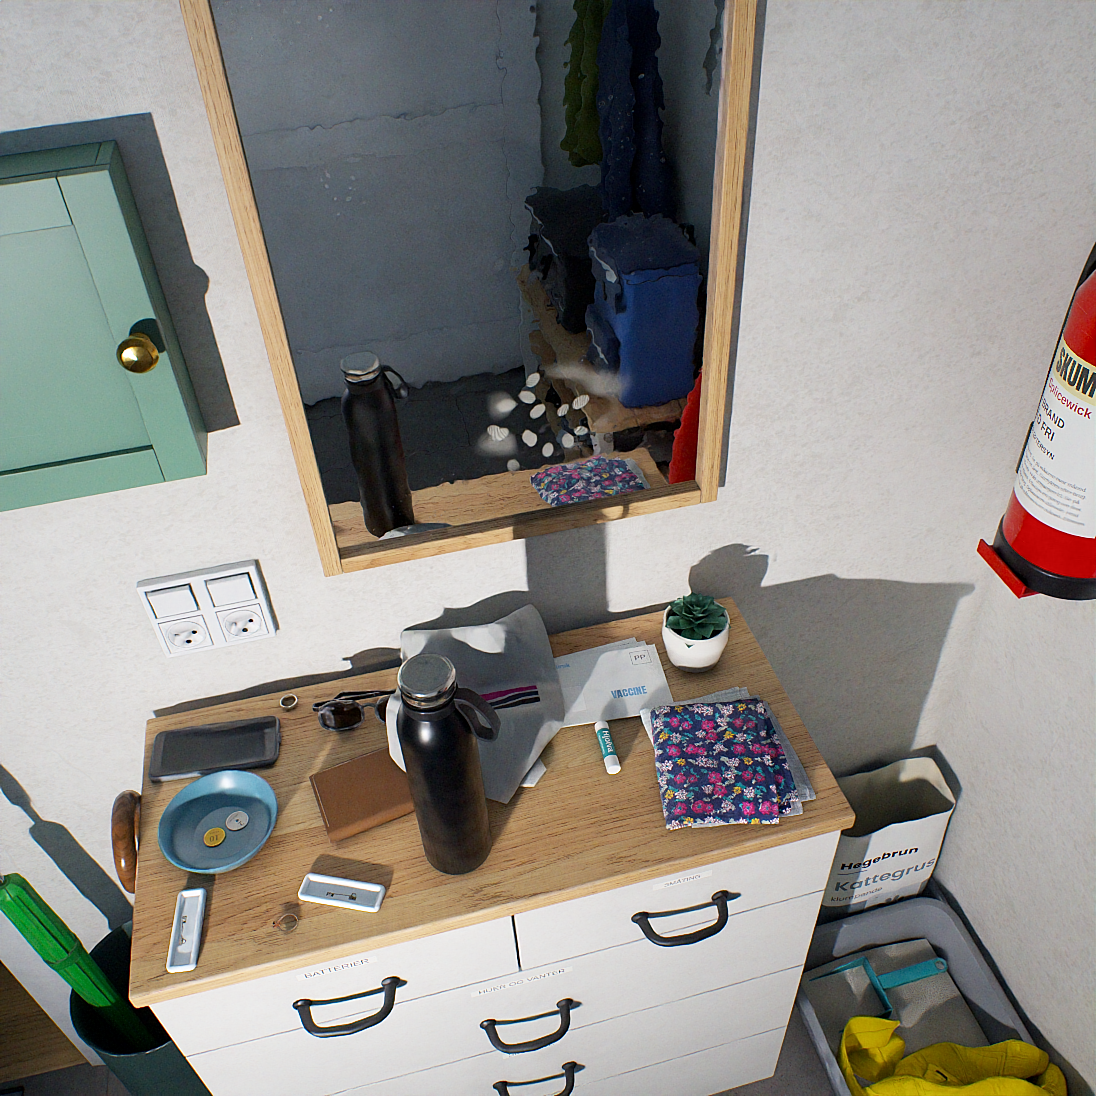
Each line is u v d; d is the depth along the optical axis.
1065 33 0.972
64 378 0.873
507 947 1.085
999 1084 1.490
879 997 1.735
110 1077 1.721
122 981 1.492
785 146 0.977
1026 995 1.625
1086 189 1.097
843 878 1.703
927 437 1.279
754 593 1.387
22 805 1.292
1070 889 1.454
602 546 1.258
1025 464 1.118
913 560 1.428
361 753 1.174
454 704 0.895
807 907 1.208
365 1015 1.105
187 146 0.841
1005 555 1.175
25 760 1.243
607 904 1.079
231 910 1.026
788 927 1.230
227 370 0.980
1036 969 1.582
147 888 1.048
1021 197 1.082
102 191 0.776
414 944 1.033
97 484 0.940
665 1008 1.292
